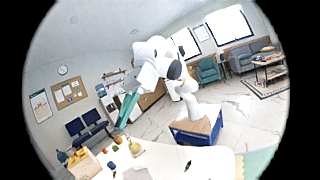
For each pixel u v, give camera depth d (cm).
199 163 20.9
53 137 87.3
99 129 145.7
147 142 46.1
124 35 229.0
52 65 112.7
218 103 125.1
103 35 176.2
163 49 28.6
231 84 156.1
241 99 94.3
